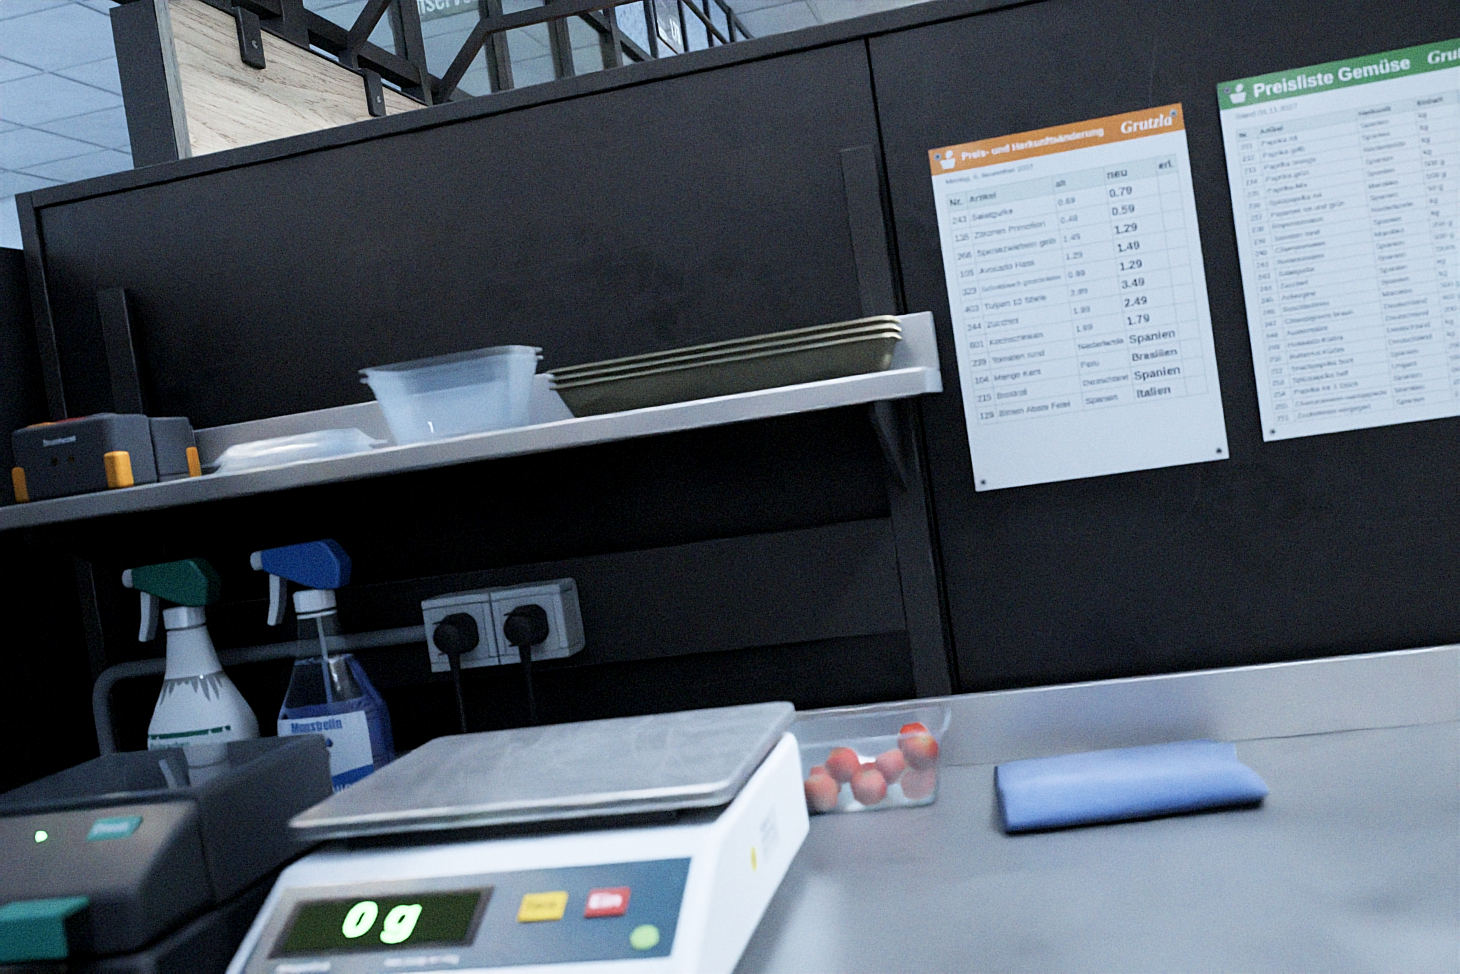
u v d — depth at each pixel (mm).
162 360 1389
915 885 918
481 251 1311
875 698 1258
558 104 1286
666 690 1299
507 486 1320
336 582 1213
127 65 1592
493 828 834
